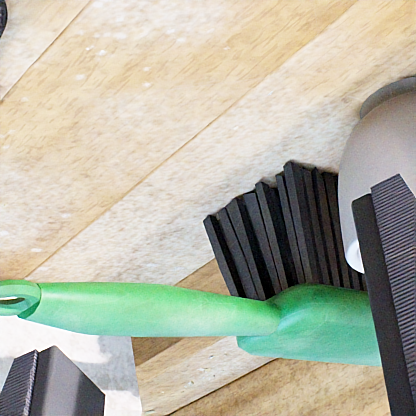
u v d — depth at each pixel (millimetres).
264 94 371
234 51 344
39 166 390
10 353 454
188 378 671
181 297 363
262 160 416
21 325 465
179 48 337
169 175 414
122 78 347
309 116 391
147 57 338
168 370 649
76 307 336
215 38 335
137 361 621
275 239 420
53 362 87
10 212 420
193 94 363
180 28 327
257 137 399
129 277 501
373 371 591
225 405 692
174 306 360
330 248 417
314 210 418
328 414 614
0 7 298
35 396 85
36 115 358
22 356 90
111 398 475
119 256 477
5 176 392
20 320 466
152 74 348
